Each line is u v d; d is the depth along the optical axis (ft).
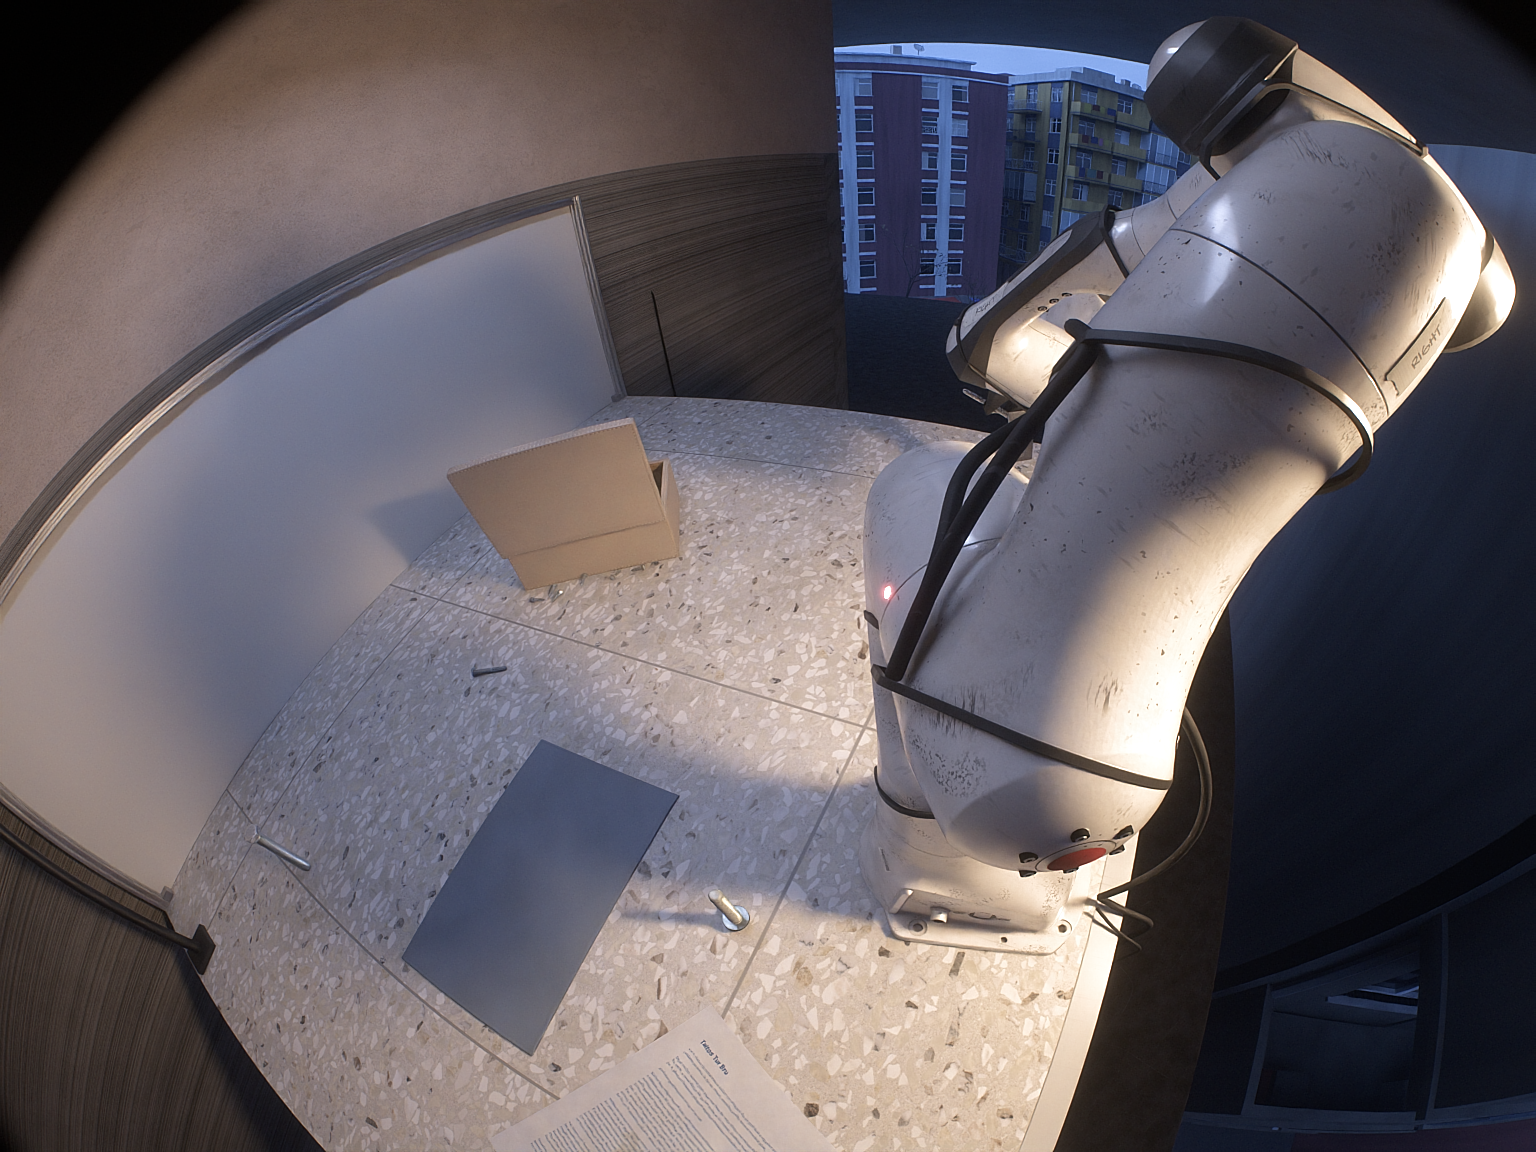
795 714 2.154
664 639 2.402
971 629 0.669
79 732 0.993
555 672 2.316
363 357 1.996
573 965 1.590
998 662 0.644
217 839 1.771
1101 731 0.598
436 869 1.775
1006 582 0.634
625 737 2.110
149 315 0.712
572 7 1.313
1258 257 0.355
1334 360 0.374
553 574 2.613
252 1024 1.282
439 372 2.517
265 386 1.532
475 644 2.445
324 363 1.792
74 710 0.955
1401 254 0.262
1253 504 0.514
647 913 1.710
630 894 1.747
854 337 11.980
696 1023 1.504
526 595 2.630
